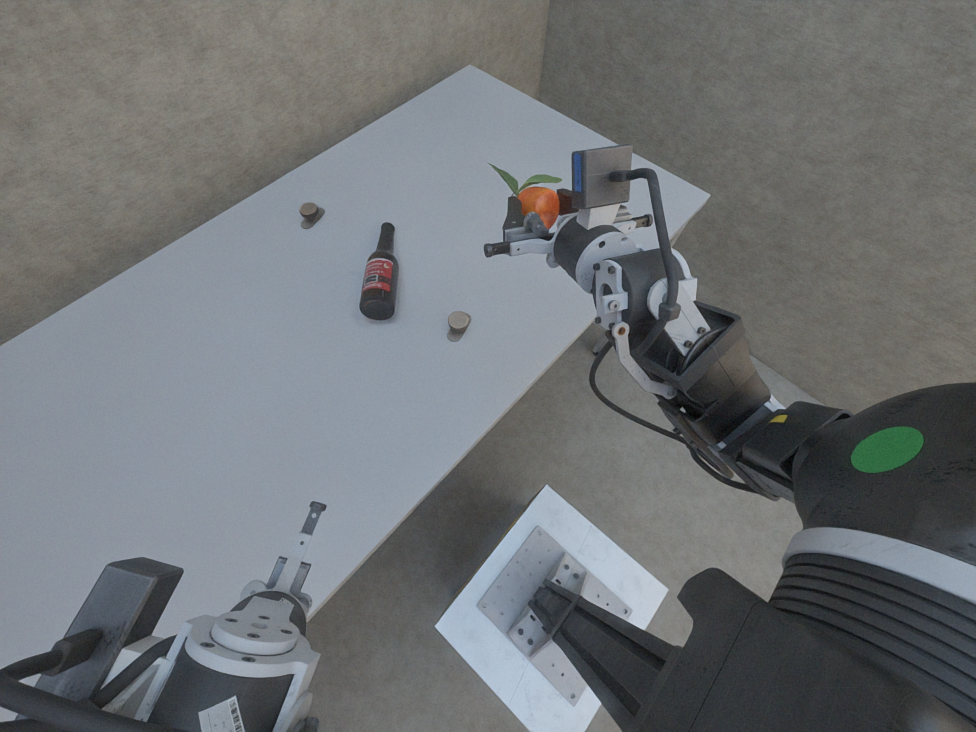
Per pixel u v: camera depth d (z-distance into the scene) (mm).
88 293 731
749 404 339
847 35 815
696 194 849
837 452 208
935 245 934
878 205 960
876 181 933
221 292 733
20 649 496
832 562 163
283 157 920
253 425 623
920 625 132
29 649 496
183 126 747
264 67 779
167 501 573
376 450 607
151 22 630
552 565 785
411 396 645
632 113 1242
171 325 702
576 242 327
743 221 1217
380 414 632
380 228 803
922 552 143
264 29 740
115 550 545
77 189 695
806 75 899
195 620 190
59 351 679
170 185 793
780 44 896
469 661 726
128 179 738
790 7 847
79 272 777
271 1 721
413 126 945
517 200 414
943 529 146
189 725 156
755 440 295
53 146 640
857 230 1024
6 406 635
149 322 705
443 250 779
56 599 520
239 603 257
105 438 613
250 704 165
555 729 684
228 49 721
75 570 534
